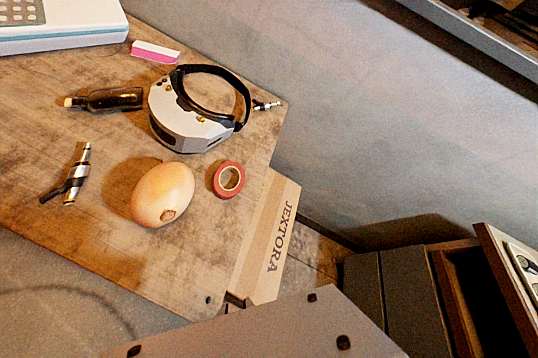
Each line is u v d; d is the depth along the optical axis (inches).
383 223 29.97
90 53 15.95
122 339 22.73
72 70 14.47
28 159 10.43
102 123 12.93
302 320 4.02
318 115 21.35
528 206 20.08
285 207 23.99
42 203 9.60
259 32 17.74
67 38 14.52
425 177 21.96
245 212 12.78
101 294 24.19
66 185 10.03
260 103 19.07
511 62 12.76
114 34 16.49
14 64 13.20
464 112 16.43
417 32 14.09
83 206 10.08
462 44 13.71
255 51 19.02
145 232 10.34
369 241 34.70
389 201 26.40
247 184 13.99
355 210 30.19
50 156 10.85
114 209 10.45
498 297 21.48
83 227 9.60
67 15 14.64
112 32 16.21
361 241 35.61
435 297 21.23
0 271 22.54
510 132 16.26
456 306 19.52
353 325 3.65
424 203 24.54
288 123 23.45
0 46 12.52
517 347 18.80
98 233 9.67
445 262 22.18
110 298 24.26
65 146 11.39
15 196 9.41
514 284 17.08
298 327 3.83
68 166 10.87
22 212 9.17
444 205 23.67
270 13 16.44
